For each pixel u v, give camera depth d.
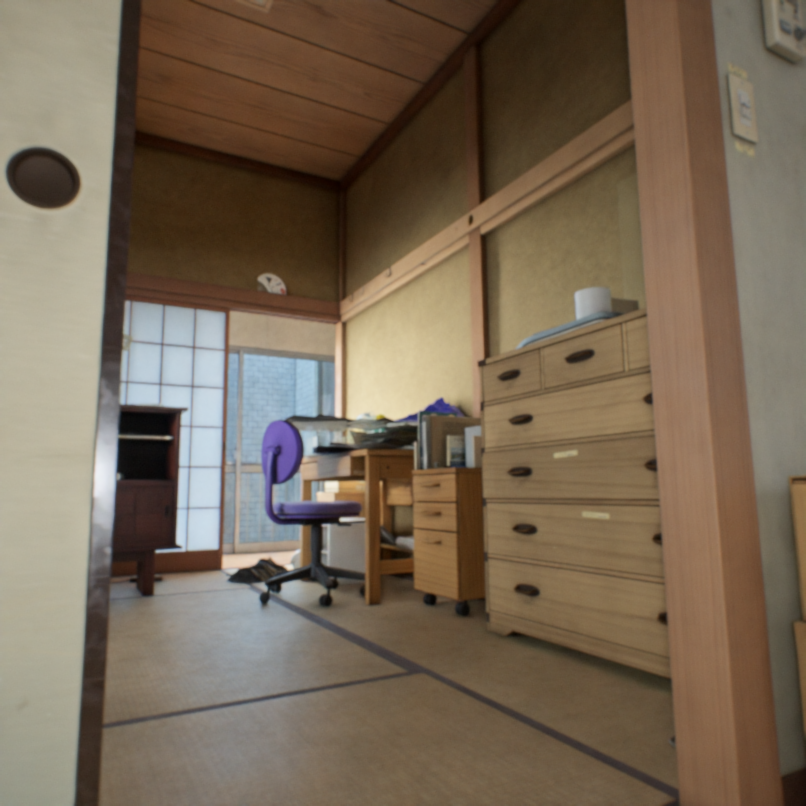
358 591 3.127
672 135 1.049
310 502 2.862
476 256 3.154
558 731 1.294
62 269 0.571
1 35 0.571
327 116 4.002
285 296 4.505
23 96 0.573
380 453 2.843
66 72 0.594
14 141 0.565
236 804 1.005
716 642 0.927
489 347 3.073
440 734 1.284
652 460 1.625
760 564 0.974
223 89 3.722
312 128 4.132
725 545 0.938
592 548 1.809
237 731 1.312
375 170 4.407
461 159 3.403
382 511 3.808
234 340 5.255
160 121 4.035
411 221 3.879
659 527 1.610
